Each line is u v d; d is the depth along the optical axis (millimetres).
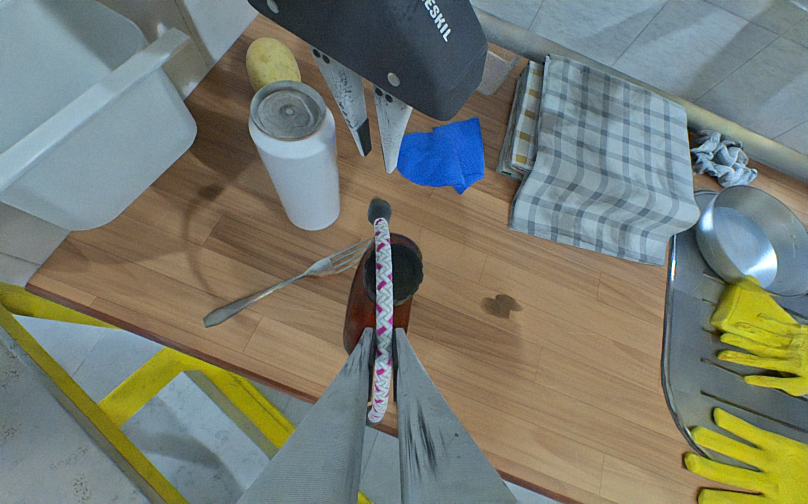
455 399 354
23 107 218
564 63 468
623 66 523
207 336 333
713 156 534
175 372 898
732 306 436
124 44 226
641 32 475
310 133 239
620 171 426
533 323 398
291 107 248
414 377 92
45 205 196
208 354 328
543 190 430
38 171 179
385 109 170
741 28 432
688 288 450
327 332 354
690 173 451
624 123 457
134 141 220
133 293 334
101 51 236
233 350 333
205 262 356
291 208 332
